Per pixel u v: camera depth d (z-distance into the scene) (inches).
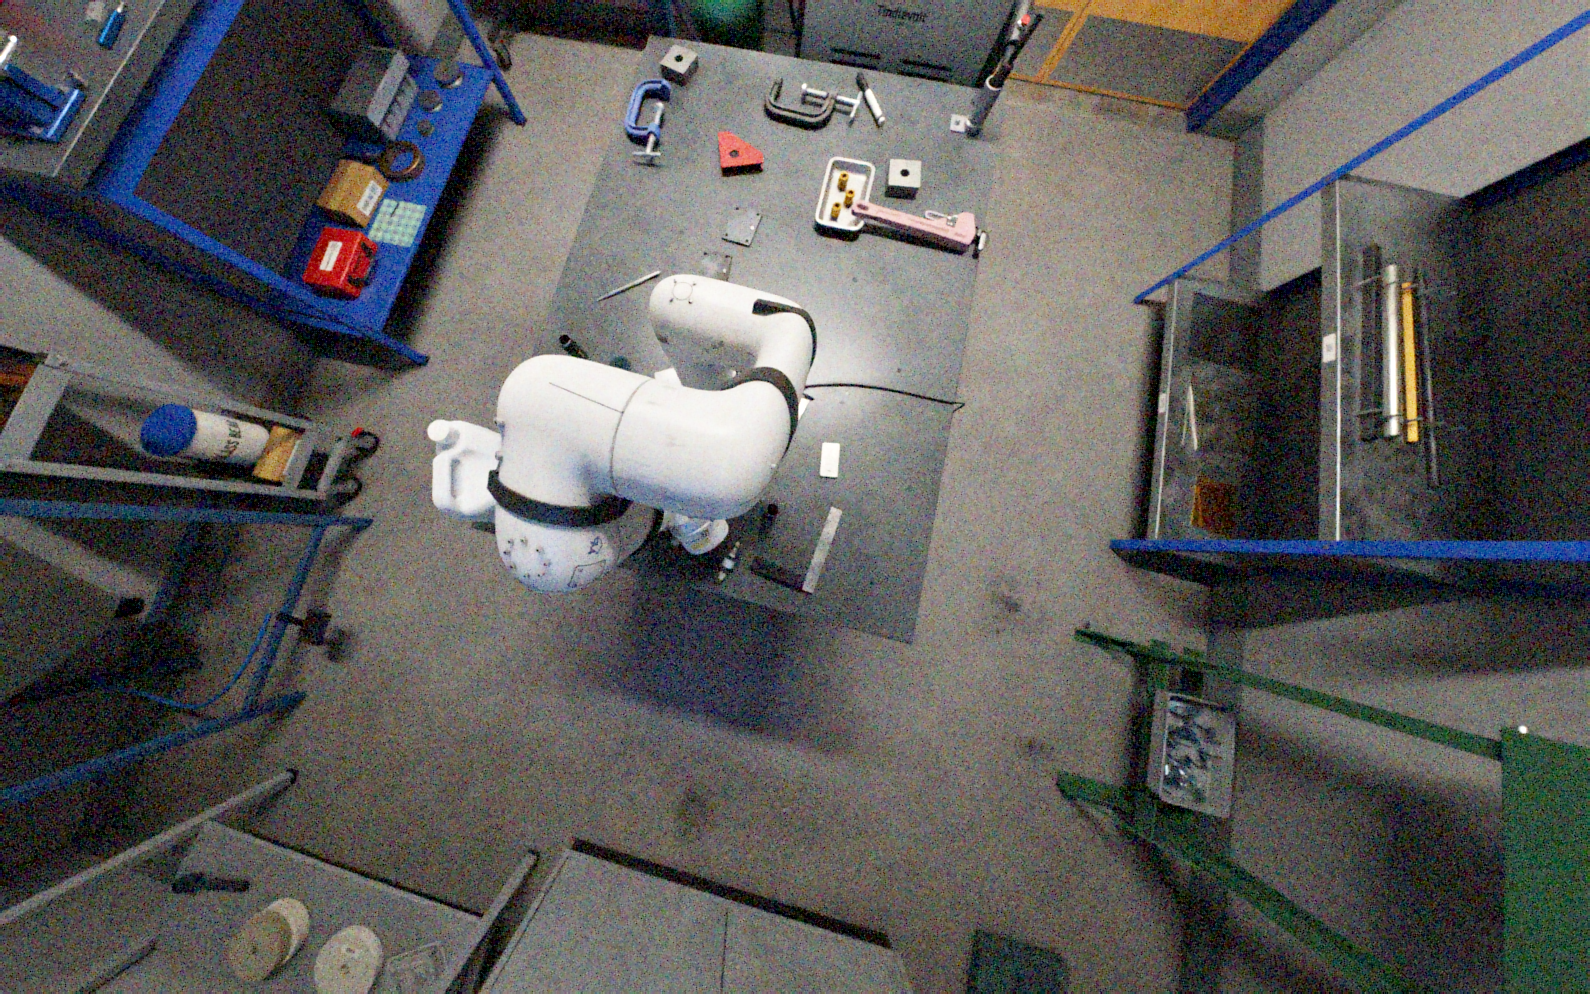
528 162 67.92
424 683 54.34
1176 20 56.02
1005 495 56.25
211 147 46.91
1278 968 39.06
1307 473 46.44
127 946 39.94
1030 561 54.68
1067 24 59.37
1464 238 37.20
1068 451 57.02
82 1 30.62
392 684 54.44
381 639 55.48
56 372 31.40
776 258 25.66
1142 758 46.44
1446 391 34.81
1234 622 49.91
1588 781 21.97
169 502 50.79
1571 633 28.80
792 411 8.78
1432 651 34.87
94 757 49.11
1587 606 28.44
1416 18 45.28
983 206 25.86
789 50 68.28
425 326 63.31
